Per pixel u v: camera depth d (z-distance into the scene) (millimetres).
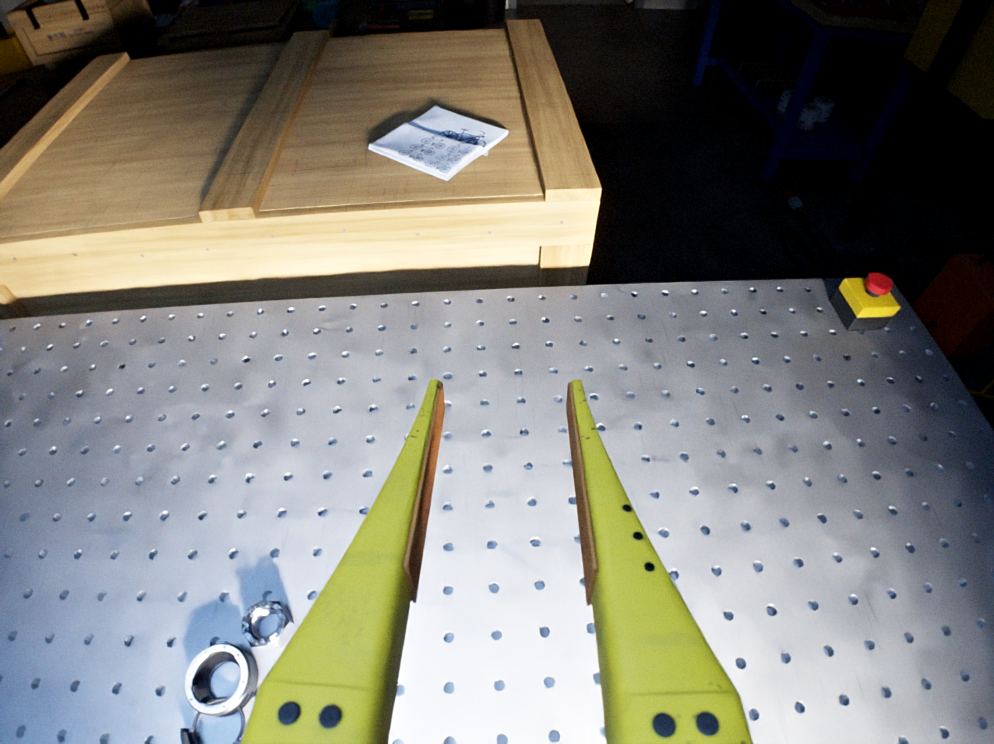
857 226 2128
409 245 879
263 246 859
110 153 969
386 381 749
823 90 3173
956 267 1705
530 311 829
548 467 663
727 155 2639
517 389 737
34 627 539
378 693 101
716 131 2795
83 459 674
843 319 803
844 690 495
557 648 533
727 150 2670
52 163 959
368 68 1163
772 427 692
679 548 596
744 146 2699
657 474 654
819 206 2370
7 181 901
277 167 907
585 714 495
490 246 892
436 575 582
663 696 96
